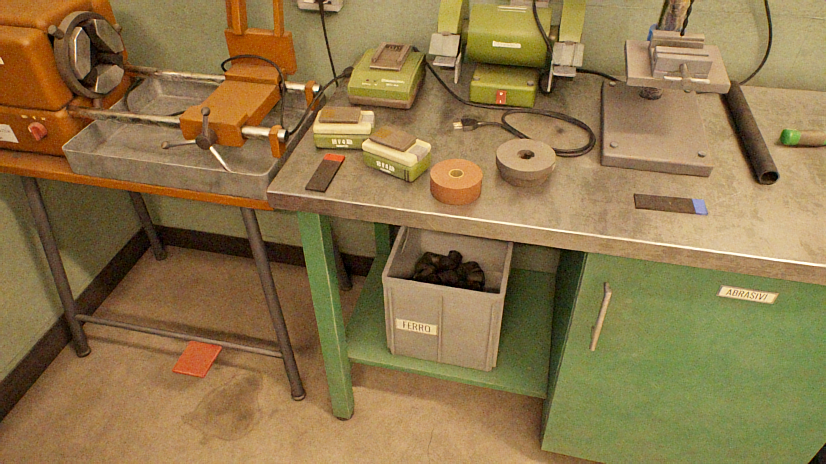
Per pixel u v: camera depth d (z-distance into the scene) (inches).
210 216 85.06
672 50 41.84
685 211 41.36
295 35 63.28
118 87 61.51
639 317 45.48
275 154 52.57
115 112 54.58
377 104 53.08
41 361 73.40
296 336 77.25
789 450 51.35
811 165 45.42
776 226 40.24
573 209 42.09
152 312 80.99
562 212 41.86
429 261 70.36
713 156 46.64
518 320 67.63
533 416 67.74
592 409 54.26
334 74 62.71
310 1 58.60
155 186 54.87
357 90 52.72
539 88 55.30
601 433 56.31
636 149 45.52
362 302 70.23
